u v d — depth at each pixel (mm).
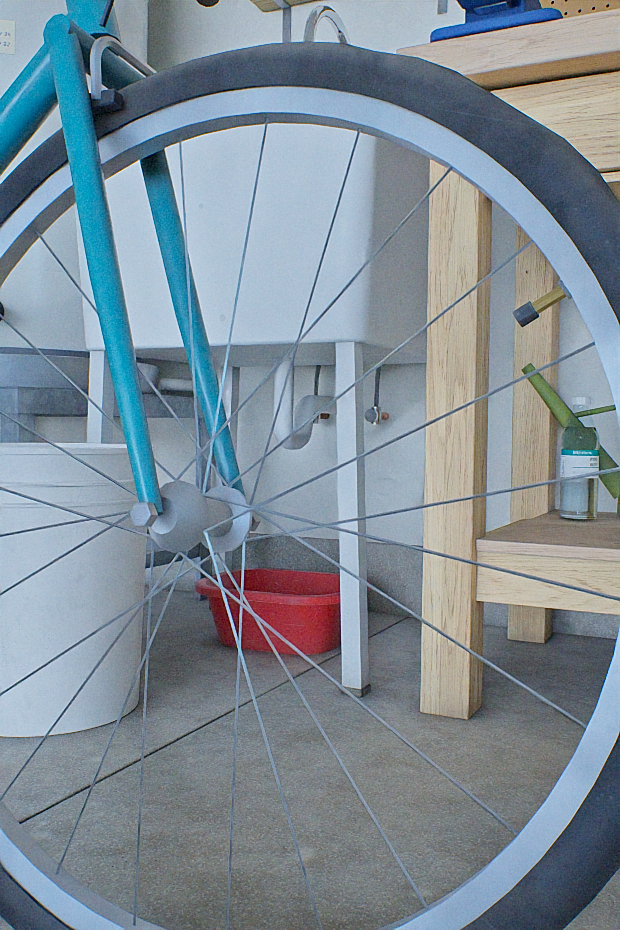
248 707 1246
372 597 1901
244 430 2036
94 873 778
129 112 652
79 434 2252
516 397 1647
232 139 1330
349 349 1292
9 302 1613
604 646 1622
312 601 1487
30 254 1621
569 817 478
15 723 1110
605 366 495
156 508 560
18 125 716
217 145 1343
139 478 564
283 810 913
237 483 663
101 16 684
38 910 623
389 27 1850
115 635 1167
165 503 573
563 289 513
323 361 1685
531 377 1570
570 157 509
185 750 1078
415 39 1826
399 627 1757
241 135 1323
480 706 1257
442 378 1204
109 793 948
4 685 1106
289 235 1303
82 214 609
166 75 638
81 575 1121
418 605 1856
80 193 611
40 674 1109
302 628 1520
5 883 637
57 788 959
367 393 1898
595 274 495
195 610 1892
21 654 1103
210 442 587
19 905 628
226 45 2027
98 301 595
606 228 491
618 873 790
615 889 762
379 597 1894
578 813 472
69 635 1119
